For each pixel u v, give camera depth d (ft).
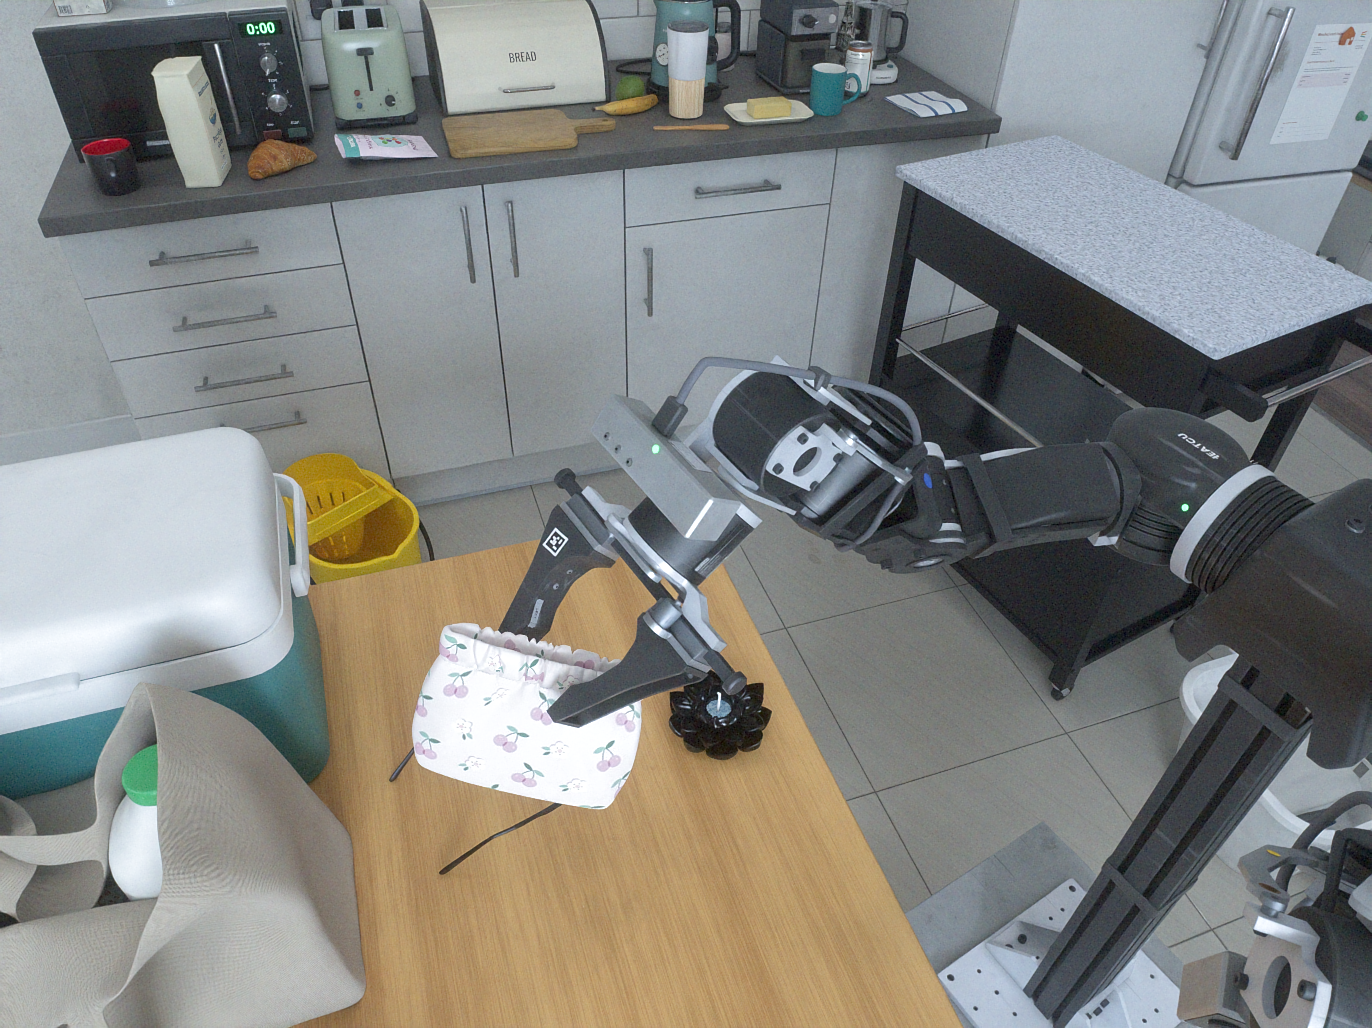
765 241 7.318
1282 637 2.119
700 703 2.885
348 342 6.740
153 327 6.212
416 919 2.454
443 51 6.652
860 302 7.995
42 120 6.837
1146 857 2.845
